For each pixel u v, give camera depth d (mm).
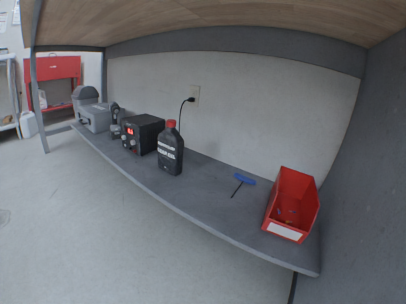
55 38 566
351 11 183
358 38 273
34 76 654
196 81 781
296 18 337
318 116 523
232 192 571
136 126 646
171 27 639
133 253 457
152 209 679
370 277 107
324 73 460
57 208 523
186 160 753
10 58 642
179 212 467
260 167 730
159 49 767
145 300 312
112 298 287
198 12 448
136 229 559
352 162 346
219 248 534
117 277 357
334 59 380
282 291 356
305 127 565
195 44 649
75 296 244
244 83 654
